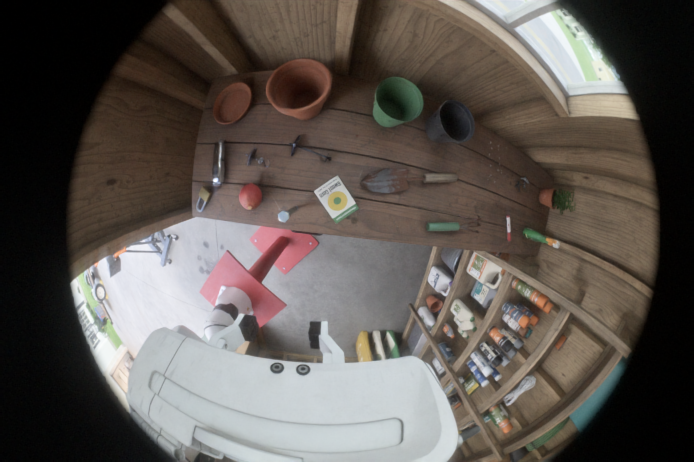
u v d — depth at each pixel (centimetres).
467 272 114.7
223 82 34.6
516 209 65.3
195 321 145.6
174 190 48.7
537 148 58.5
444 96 54.6
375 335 172.9
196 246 126.1
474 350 85.5
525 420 34.9
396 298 173.2
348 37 25.0
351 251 151.7
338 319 169.6
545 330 63.1
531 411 36.7
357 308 169.0
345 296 163.0
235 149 42.8
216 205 46.0
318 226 53.5
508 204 63.6
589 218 45.4
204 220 122.4
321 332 11.5
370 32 28.5
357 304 167.6
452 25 19.2
